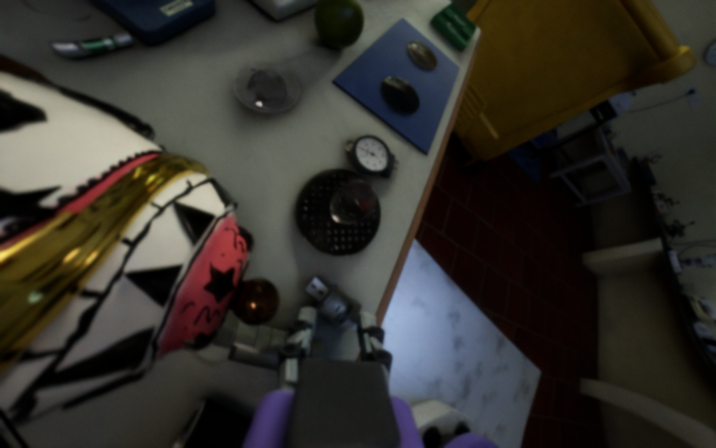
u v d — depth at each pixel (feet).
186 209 0.273
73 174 0.192
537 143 7.199
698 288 4.539
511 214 5.694
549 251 6.033
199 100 0.652
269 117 0.765
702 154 6.023
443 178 4.884
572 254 6.739
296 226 0.675
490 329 1.177
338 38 0.943
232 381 0.418
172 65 0.634
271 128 0.754
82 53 0.466
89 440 0.296
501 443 0.883
